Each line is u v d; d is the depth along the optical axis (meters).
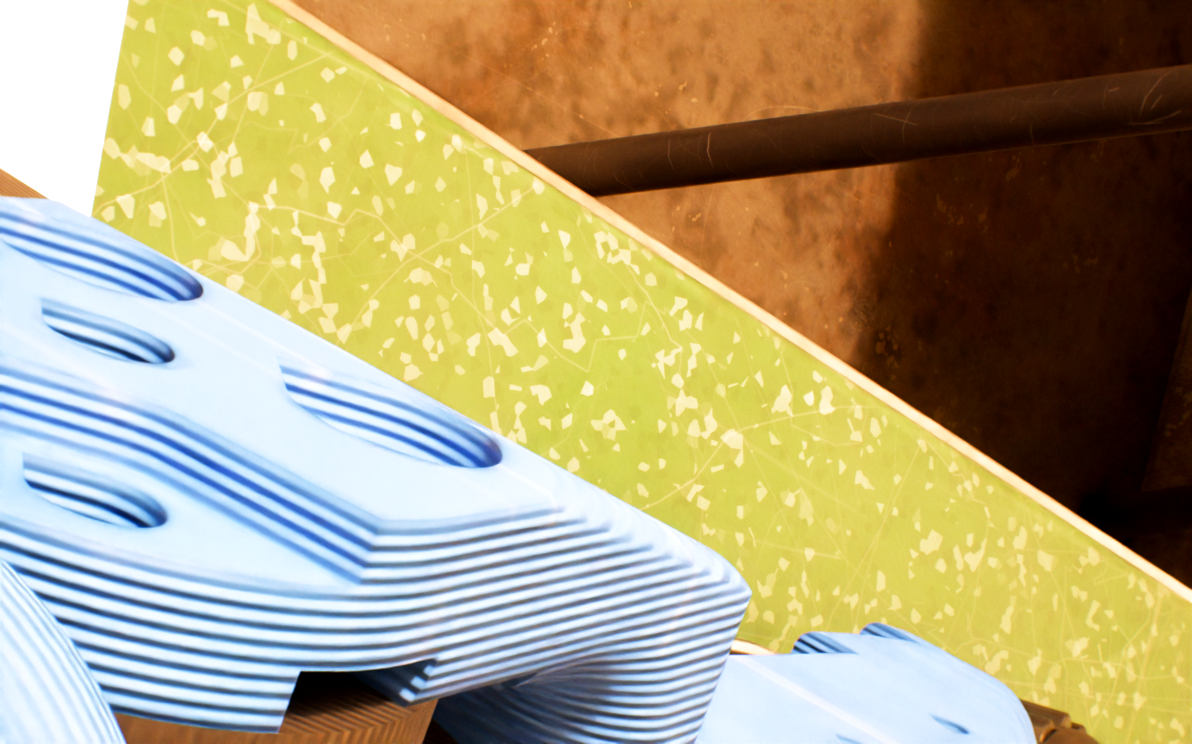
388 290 0.397
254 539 0.073
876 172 1.579
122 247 0.088
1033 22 1.660
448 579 0.075
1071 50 1.680
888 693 0.133
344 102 0.393
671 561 0.086
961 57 1.623
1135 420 1.707
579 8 1.451
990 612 0.470
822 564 0.446
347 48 0.396
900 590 0.457
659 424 0.426
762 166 1.242
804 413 0.445
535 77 1.433
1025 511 0.475
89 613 0.070
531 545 0.078
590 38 1.455
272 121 0.386
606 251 0.421
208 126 0.379
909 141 1.195
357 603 0.073
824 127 1.220
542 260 0.414
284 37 0.387
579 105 1.450
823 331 1.551
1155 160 1.724
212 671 0.071
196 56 0.378
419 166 0.400
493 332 0.408
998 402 1.635
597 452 0.419
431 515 0.074
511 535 0.077
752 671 0.128
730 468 0.435
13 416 0.074
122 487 0.074
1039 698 0.476
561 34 1.444
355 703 0.076
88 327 0.080
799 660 0.132
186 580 0.070
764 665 0.129
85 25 0.235
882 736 0.126
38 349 0.075
